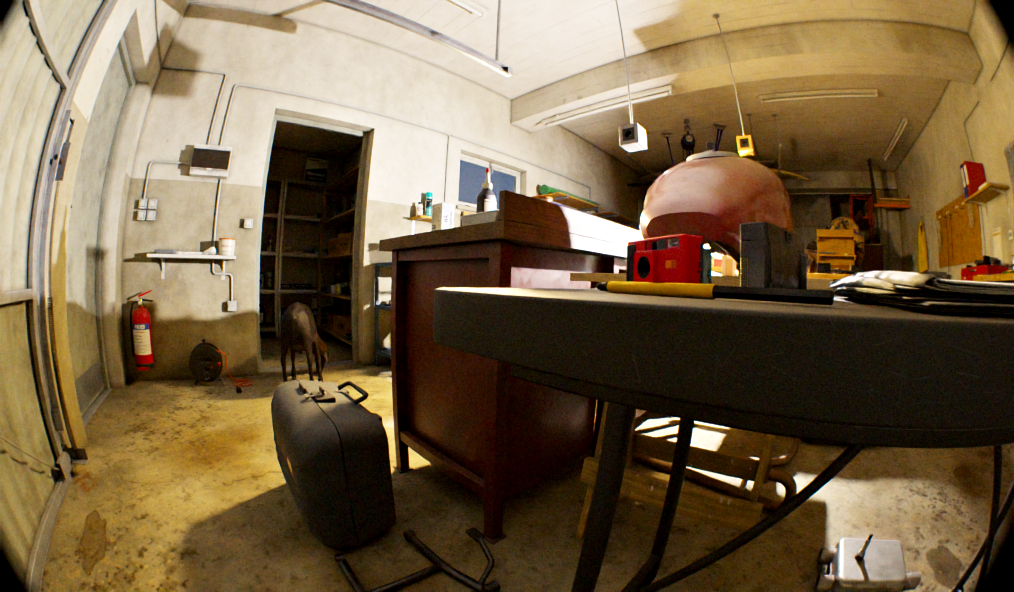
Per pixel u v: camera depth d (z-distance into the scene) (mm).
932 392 56
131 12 579
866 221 4503
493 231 806
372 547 766
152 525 497
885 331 77
